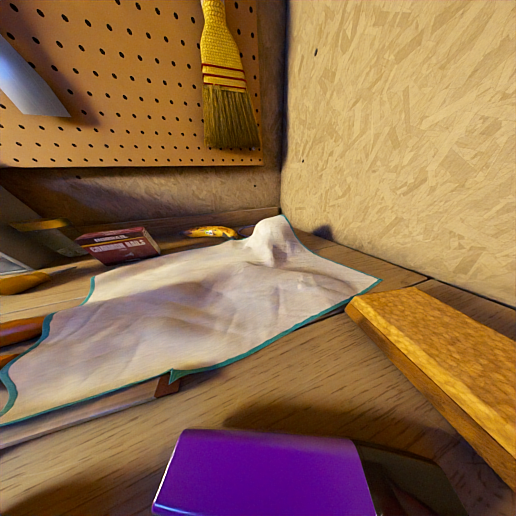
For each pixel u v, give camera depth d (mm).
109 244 246
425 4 138
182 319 135
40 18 187
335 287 168
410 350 92
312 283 166
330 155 279
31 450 78
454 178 160
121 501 64
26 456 76
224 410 89
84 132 258
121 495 65
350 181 262
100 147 275
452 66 138
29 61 202
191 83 261
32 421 78
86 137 262
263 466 60
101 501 64
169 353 118
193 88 265
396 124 185
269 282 164
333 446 65
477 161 144
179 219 412
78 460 74
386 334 107
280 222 262
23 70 200
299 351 118
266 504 53
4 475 71
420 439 75
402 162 192
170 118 280
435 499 54
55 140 253
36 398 97
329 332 131
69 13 190
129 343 117
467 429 72
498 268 155
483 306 149
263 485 56
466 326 100
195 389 98
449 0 128
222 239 376
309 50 244
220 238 384
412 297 126
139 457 74
